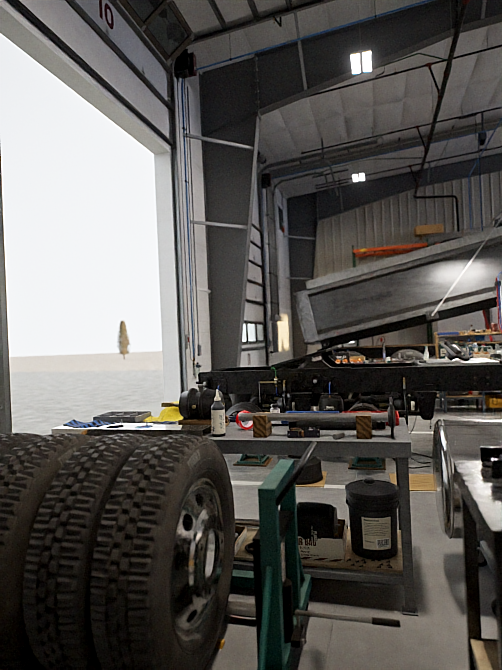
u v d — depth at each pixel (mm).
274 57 9136
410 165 15644
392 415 2516
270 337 14589
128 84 6533
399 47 8535
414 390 5206
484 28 9247
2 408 4085
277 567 1834
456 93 11726
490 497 1613
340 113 12016
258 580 1911
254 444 2691
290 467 2153
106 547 1749
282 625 1856
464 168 16745
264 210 14461
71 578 1755
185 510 2032
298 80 9017
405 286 11238
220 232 9444
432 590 2730
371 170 16503
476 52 9500
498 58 10379
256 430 2746
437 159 16227
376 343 17025
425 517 3801
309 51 8959
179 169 8262
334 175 16542
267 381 5589
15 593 1884
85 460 2036
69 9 5302
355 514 2754
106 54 6015
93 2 5778
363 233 17814
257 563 1911
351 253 17934
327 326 11724
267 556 1844
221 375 5804
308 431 2683
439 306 10950
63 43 5165
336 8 8167
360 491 2768
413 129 13534
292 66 9045
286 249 17871
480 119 13423
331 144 13867
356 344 16741
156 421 3395
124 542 1731
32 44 4937
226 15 7366
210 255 9502
